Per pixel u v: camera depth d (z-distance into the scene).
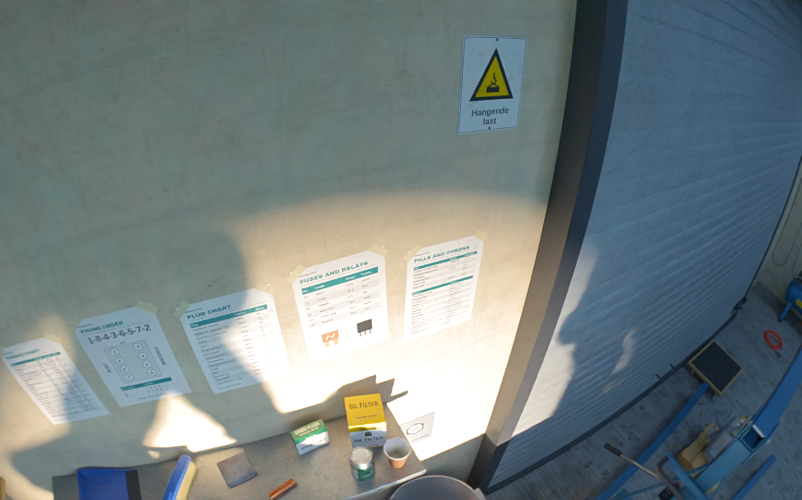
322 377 1.102
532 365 1.387
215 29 0.567
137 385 0.851
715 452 1.861
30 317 0.634
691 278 1.813
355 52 0.692
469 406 1.552
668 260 1.525
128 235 0.676
